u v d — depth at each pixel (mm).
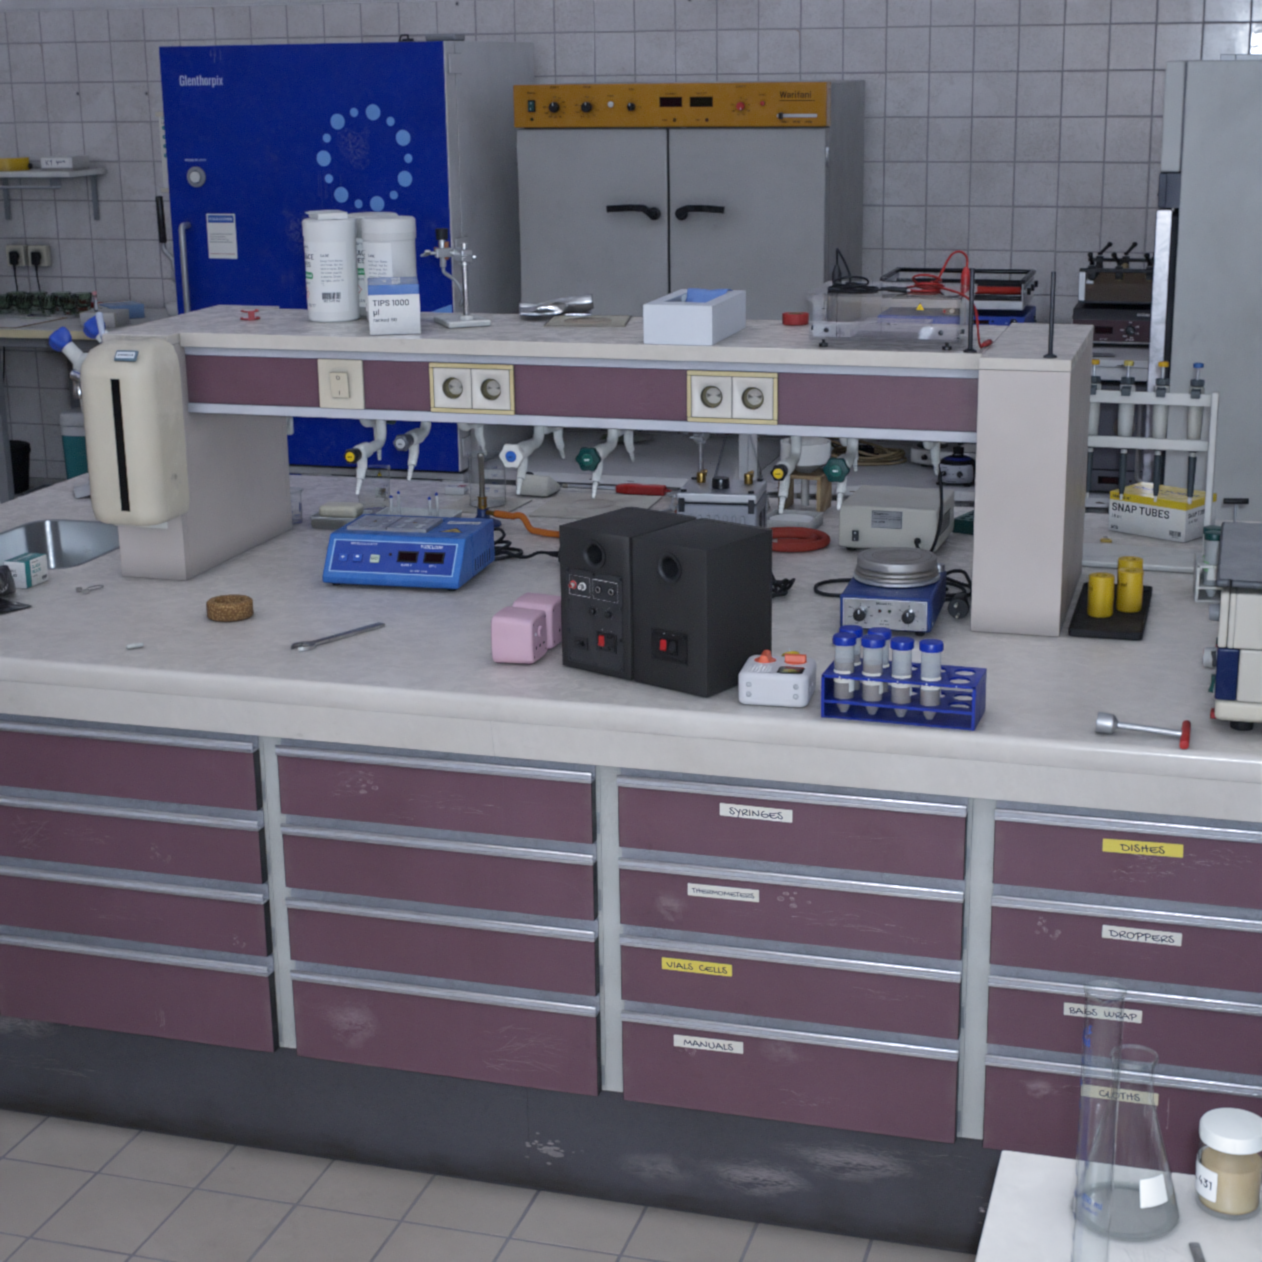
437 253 3743
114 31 7786
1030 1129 3034
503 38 7362
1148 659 3215
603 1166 3364
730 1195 3310
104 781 3341
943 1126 3074
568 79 7335
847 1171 3237
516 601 3303
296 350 3658
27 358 8273
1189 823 2858
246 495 3994
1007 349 3345
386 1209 3364
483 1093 3393
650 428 3504
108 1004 3460
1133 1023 2943
